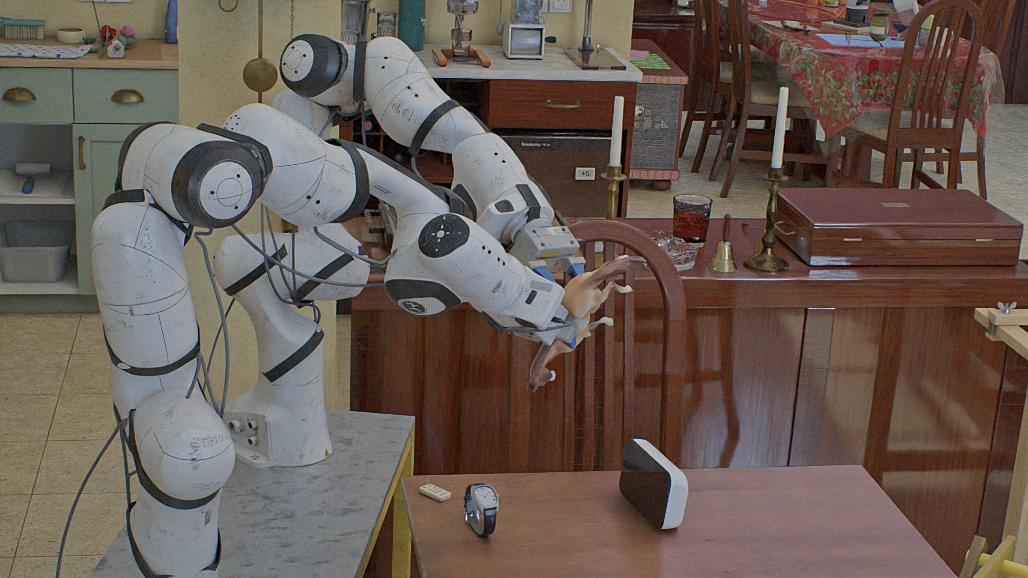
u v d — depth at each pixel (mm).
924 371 3419
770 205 3318
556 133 5306
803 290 3302
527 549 2272
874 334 3371
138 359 1896
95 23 5324
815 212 3418
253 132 1916
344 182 2003
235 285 2603
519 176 2346
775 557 2285
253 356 3166
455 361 3239
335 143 2077
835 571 2253
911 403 3440
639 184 7260
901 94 6278
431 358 3228
